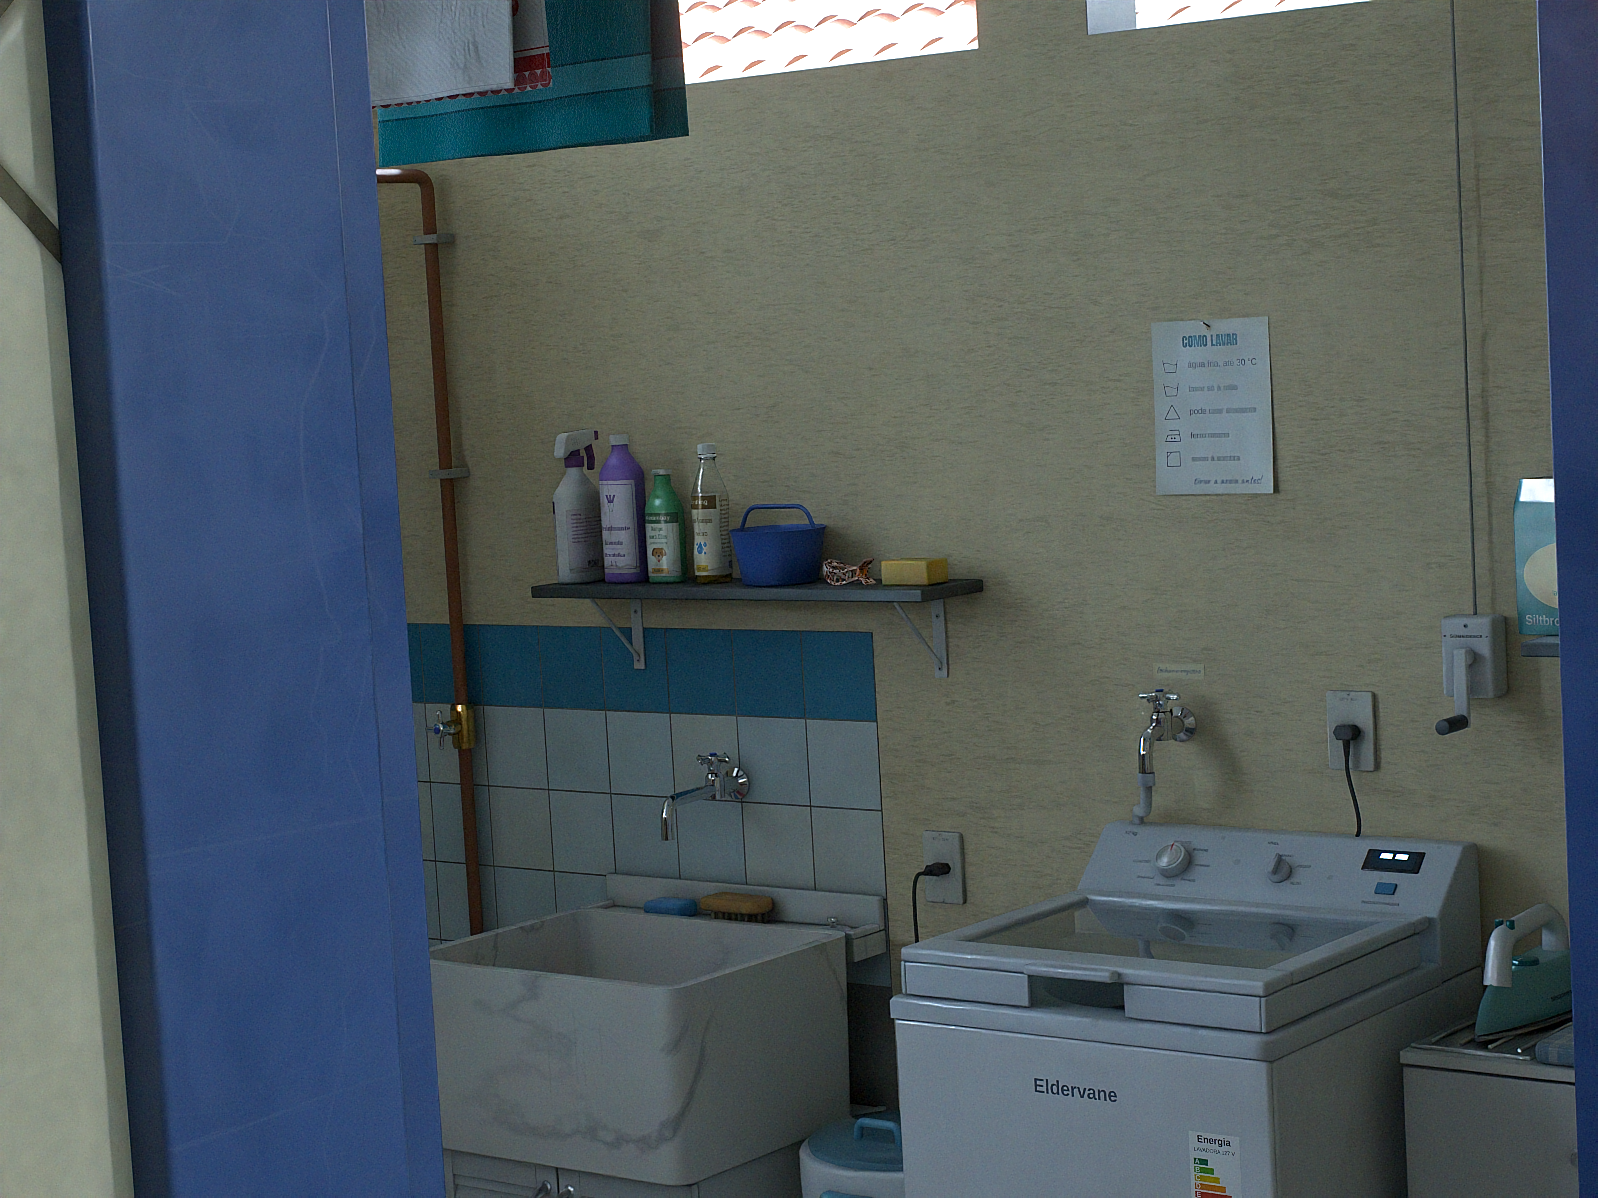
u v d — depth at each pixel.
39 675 0.452
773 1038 4.836
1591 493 1.229
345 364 0.488
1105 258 4.680
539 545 5.457
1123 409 4.688
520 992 4.830
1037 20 4.710
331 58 0.485
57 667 0.455
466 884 5.653
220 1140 0.468
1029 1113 4.152
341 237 0.487
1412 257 4.369
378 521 0.508
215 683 0.467
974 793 4.933
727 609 5.207
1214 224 4.559
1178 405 4.626
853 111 4.940
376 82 3.690
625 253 5.265
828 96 4.967
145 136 0.455
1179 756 4.690
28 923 0.451
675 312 5.210
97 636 0.458
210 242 0.465
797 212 5.030
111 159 0.450
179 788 0.461
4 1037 0.447
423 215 5.487
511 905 5.588
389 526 0.510
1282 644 4.561
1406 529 4.418
